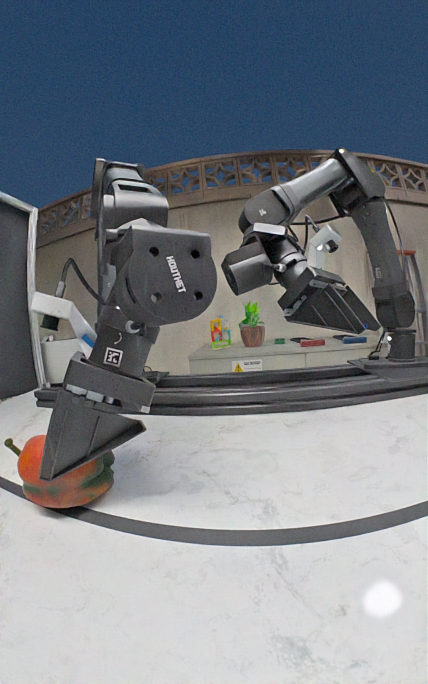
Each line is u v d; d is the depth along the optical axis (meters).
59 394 0.146
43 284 1.805
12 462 0.217
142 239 0.122
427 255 1.346
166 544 0.132
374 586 0.073
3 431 0.301
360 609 0.062
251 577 0.101
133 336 0.188
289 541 0.126
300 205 0.318
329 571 0.094
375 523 0.121
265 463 0.232
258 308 1.468
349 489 0.166
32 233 0.557
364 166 0.309
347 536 0.118
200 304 0.145
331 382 0.372
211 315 1.634
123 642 0.054
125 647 0.052
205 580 0.101
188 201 1.536
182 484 0.206
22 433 0.303
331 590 0.080
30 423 0.346
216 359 1.214
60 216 1.779
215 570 0.109
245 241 0.332
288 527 0.140
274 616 0.072
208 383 0.496
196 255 0.146
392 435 0.234
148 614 0.075
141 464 0.243
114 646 0.051
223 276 1.592
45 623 0.052
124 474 0.222
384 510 0.130
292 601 0.079
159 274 0.129
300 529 0.135
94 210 0.337
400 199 1.304
